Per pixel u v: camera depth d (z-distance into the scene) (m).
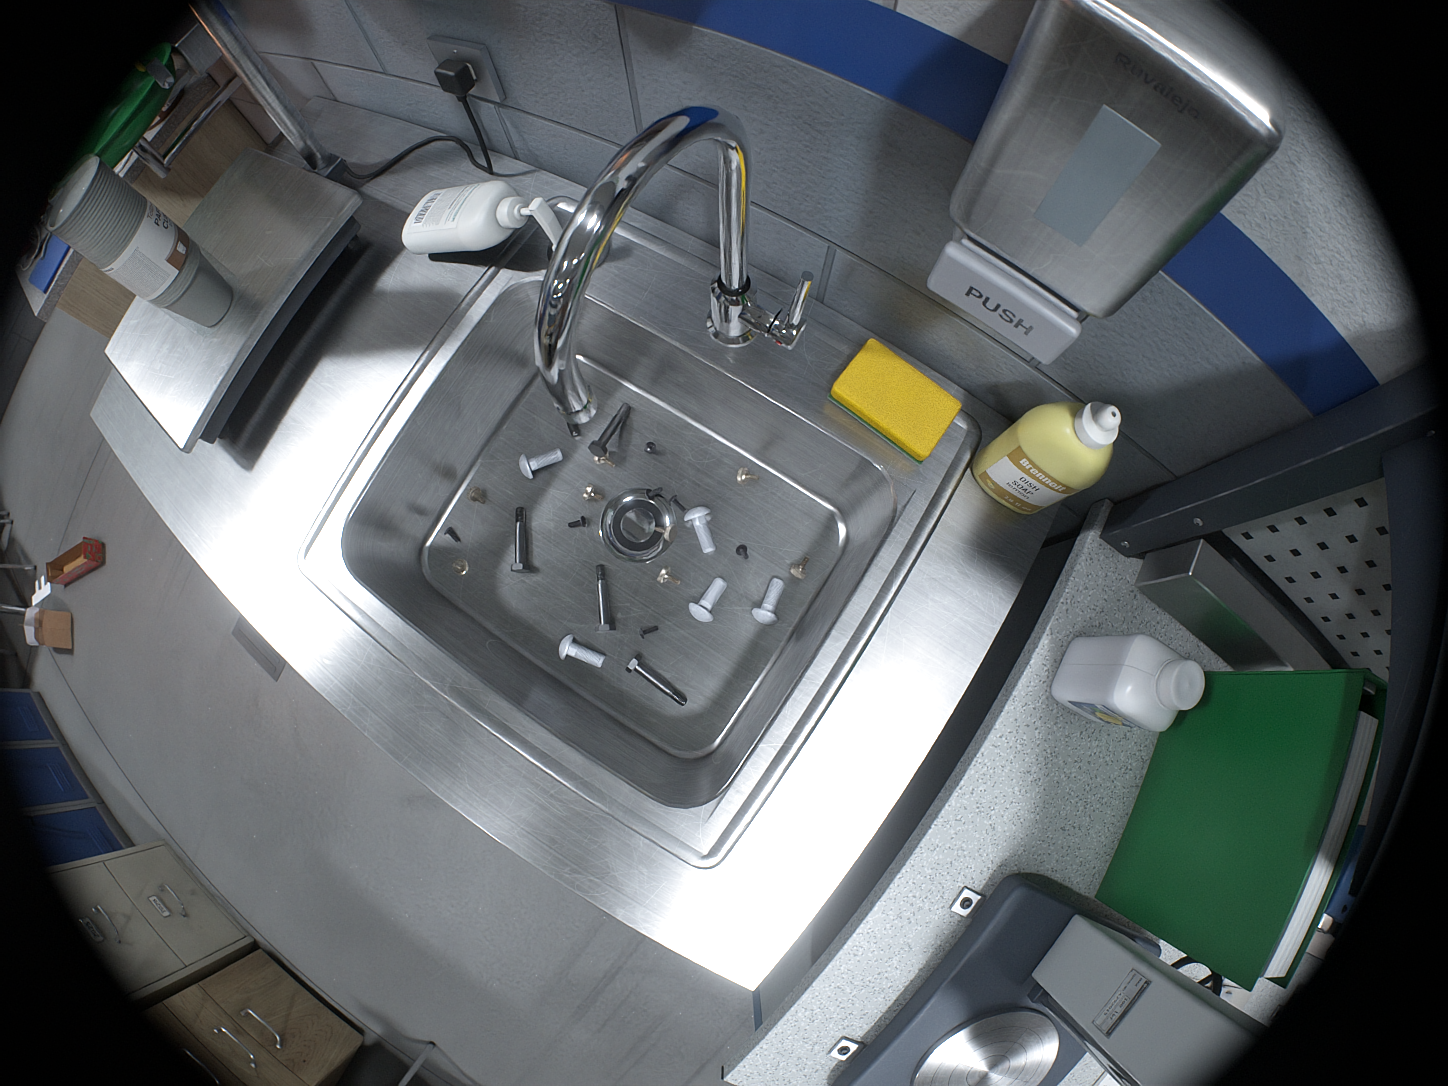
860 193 0.469
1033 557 0.616
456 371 0.678
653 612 0.786
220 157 1.001
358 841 1.444
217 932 1.278
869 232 0.509
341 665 0.614
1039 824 0.582
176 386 0.583
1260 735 0.421
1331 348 0.262
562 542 0.802
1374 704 0.322
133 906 1.066
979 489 0.627
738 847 0.580
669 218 0.671
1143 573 0.562
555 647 0.782
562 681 0.773
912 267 0.519
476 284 0.672
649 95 0.480
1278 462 0.344
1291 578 0.437
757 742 0.595
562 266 0.306
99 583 1.572
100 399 0.682
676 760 0.743
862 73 0.346
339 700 0.609
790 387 0.645
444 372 0.661
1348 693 0.322
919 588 0.614
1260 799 0.385
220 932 1.289
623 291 0.666
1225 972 0.314
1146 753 0.588
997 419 0.638
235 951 1.276
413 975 1.380
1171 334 0.378
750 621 0.782
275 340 0.653
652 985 1.377
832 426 0.638
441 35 0.500
